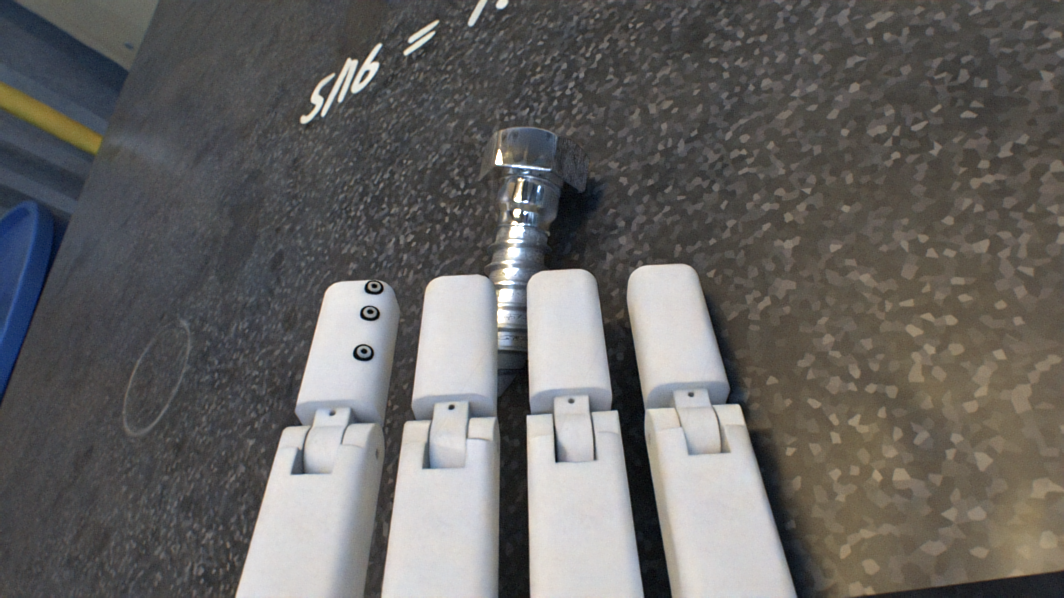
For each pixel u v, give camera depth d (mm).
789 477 107
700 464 92
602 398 105
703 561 82
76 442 299
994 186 105
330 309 116
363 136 244
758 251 127
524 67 199
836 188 122
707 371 104
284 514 89
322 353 109
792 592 79
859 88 127
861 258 114
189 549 206
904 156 116
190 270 295
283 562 84
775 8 148
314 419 103
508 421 147
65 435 311
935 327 102
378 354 111
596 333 111
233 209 292
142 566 219
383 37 268
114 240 387
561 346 108
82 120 1006
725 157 140
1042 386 91
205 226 305
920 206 111
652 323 111
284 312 227
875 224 115
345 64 277
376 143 235
